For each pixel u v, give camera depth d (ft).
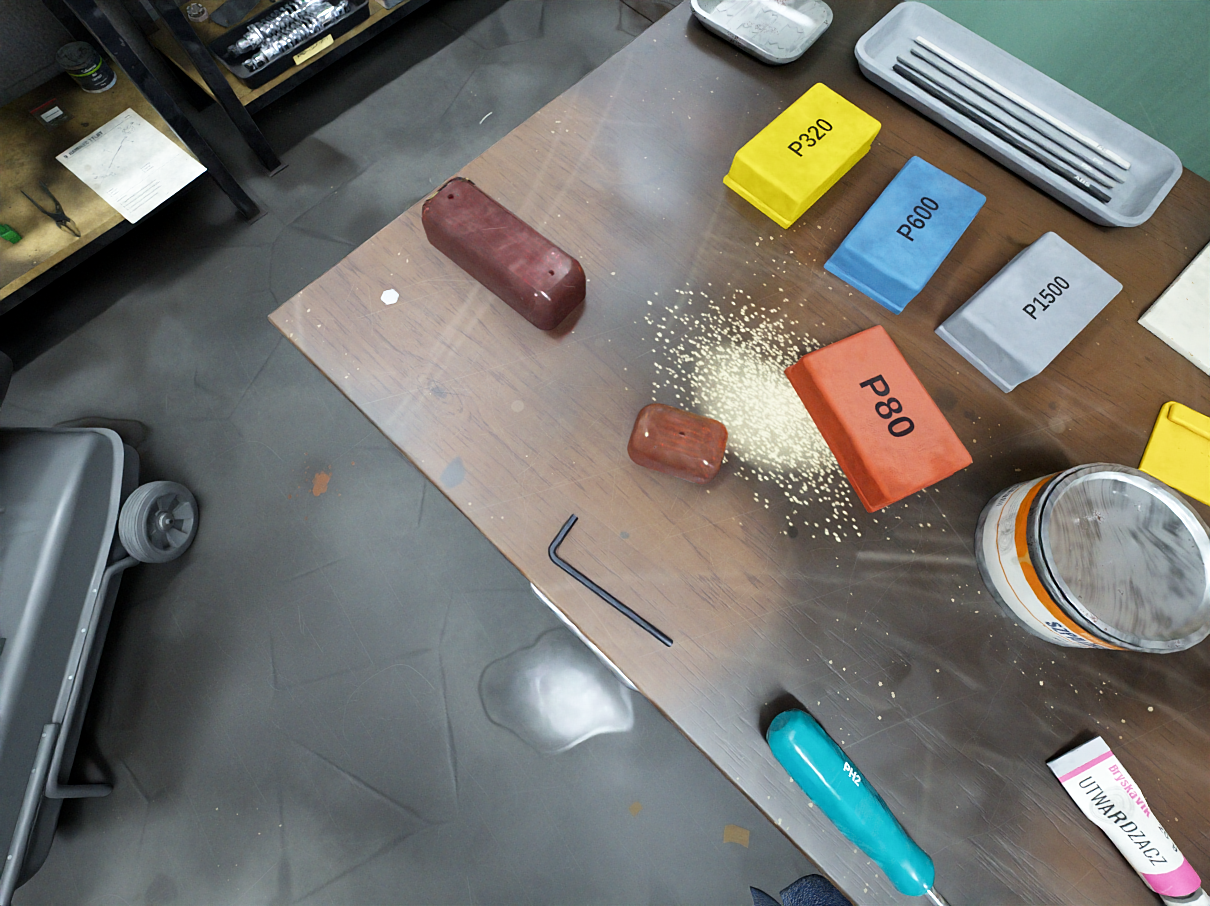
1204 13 1.169
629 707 3.569
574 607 0.985
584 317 1.171
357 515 3.910
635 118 1.349
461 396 1.107
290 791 3.370
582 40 5.439
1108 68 1.333
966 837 0.890
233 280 4.481
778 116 1.258
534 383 1.120
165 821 3.303
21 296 3.789
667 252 1.229
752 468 1.076
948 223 1.169
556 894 3.243
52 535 2.980
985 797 0.909
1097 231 1.280
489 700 3.559
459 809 3.365
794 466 1.080
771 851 3.341
